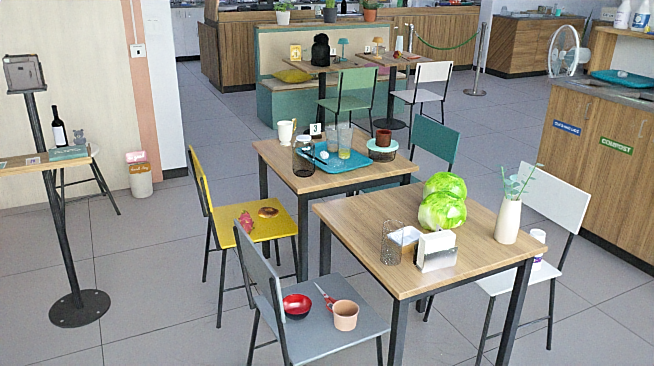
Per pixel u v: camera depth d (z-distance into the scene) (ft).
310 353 5.381
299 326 5.773
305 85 16.561
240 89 21.211
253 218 8.108
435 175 6.479
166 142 12.553
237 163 14.009
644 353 7.459
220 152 14.752
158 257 9.617
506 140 16.279
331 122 17.608
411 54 16.935
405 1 23.339
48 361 7.075
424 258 5.131
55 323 7.760
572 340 7.717
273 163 7.859
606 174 9.669
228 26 19.873
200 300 8.456
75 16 10.416
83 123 11.331
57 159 6.580
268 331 7.799
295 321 5.851
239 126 16.997
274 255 9.780
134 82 11.545
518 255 5.563
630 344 7.639
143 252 9.764
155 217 11.065
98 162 11.828
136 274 9.089
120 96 11.470
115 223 10.778
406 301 5.107
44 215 11.023
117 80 11.304
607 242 10.096
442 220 5.797
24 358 7.108
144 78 11.612
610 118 9.387
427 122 9.336
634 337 7.785
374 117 18.262
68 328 7.722
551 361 7.302
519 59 24.283
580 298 8.696
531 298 8.681
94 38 10.748
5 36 9.977
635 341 7.701
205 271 8.827
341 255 9.832
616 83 10.182
